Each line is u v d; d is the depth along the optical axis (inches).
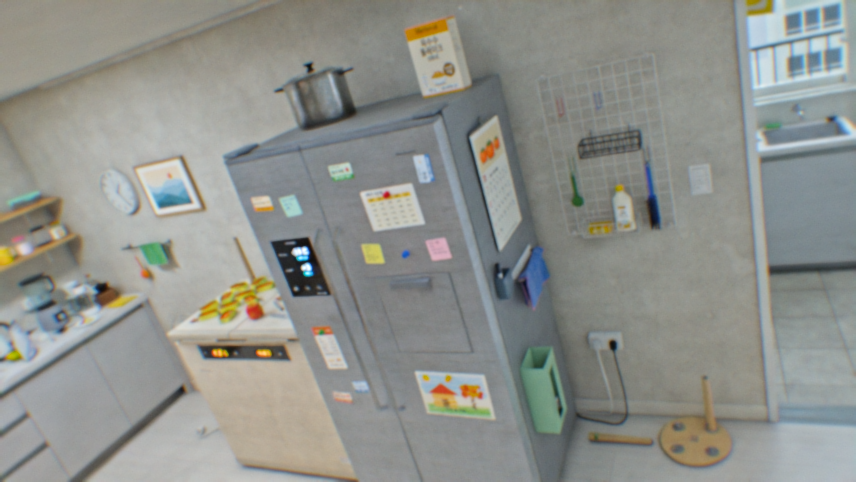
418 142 70.50
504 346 83.32
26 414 129.19
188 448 141.86
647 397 108.87
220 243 137.08
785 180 131.73
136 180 139.06
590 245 99.81
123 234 150.44
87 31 80.96
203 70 116.28
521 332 89.62
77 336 140.05
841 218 130.59
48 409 133.40
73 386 138.89
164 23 96.08
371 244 80.45
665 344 102.49
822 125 135.93
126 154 136.39
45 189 155.37
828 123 135.28
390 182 74.69
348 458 111.32
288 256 87.85
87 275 159.95
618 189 89.82
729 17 77.24
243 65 111.88
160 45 117.50
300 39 104.43
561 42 87.07
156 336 160.00
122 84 126.87
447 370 85.35
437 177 71.61
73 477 139.89
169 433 150.69
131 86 126.07
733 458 95.46
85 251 160.72
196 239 139.86
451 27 80.96
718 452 96.27
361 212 78.71
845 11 129.31
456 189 72.74
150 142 131.40
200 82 117.94
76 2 60.50
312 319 92.07
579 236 99.88
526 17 87.47
